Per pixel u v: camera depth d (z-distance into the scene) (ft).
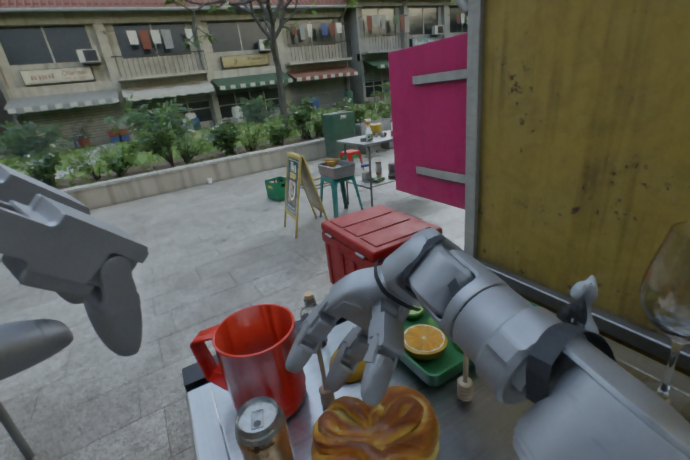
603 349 0.705
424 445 1.215
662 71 1.592
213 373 1.619
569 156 2.046
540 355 0.628
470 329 0.771
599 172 1.929
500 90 2.318
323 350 1.906
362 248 5.820
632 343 1.956
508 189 2.475
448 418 1.430
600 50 1.774
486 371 0.719
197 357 1.548
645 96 1.668
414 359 1.744
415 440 1.216
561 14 1.883
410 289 1.060
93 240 0.410
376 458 1.161
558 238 2.244
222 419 1.558
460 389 1.484
